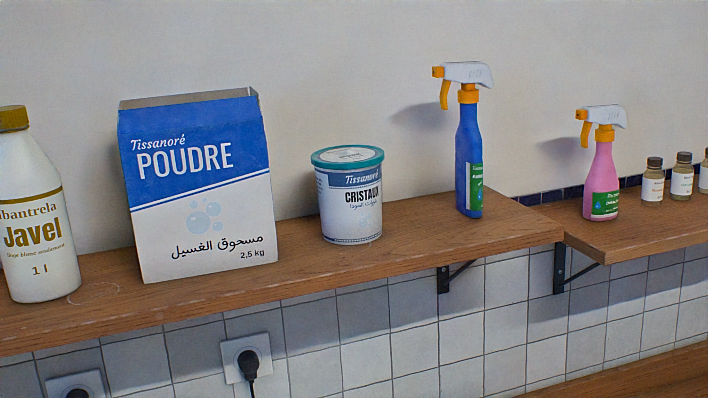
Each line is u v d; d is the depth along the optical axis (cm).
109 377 109.7
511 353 137.5
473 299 130.2
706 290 152.1
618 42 124.9
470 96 102.3
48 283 86.6
